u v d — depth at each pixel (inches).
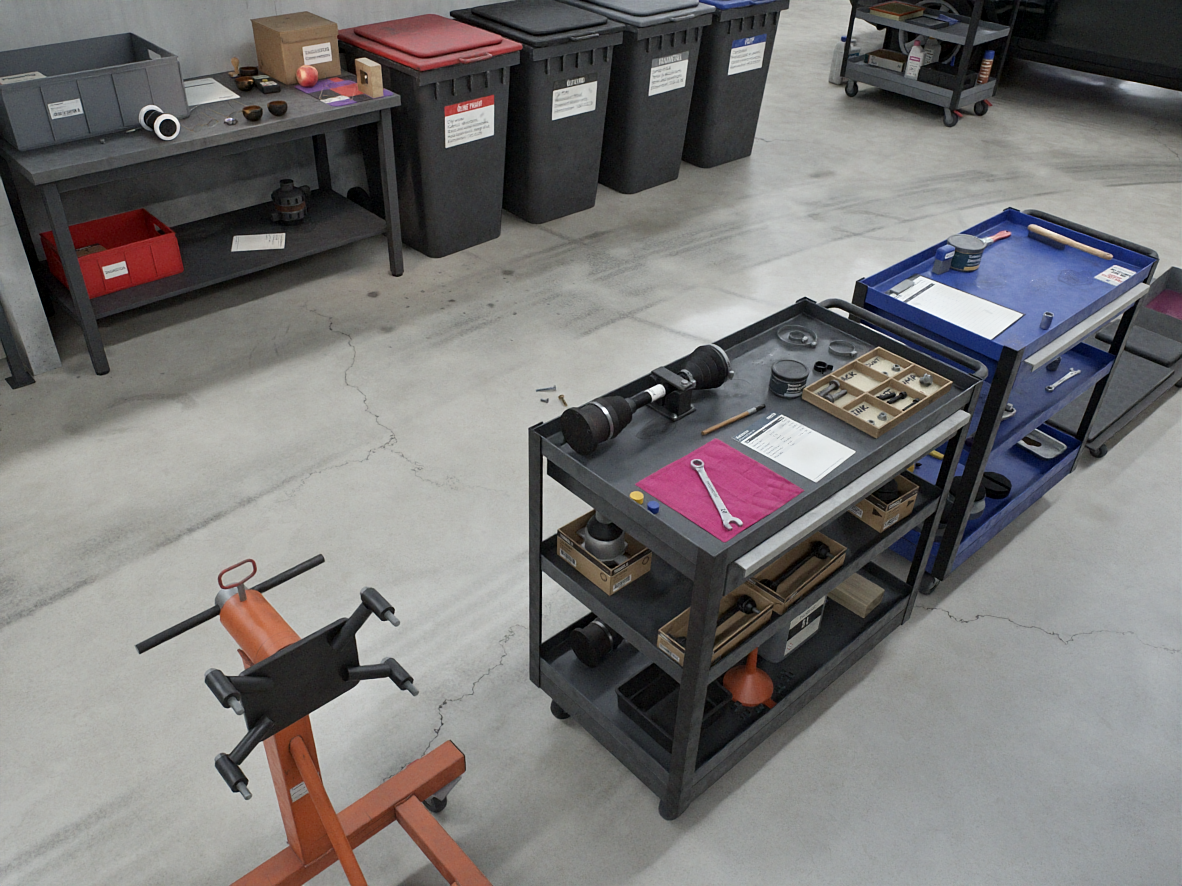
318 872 80.26
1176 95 284.69
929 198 214.92
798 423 84.64
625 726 89.98
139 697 100.18
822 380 88.76
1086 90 285.22
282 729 63.58
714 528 73.23
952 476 94.51
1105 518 129.13
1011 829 91.95
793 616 83.45
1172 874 88.93
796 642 96.94
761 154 232.74
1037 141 247.80
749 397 87.68
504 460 134.12
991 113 264.57
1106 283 109.67
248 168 177.17
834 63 277.93
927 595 116.37
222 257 160.24
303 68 156.75
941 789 95.13
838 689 104.51
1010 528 126.76
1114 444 142.75
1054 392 114.81
